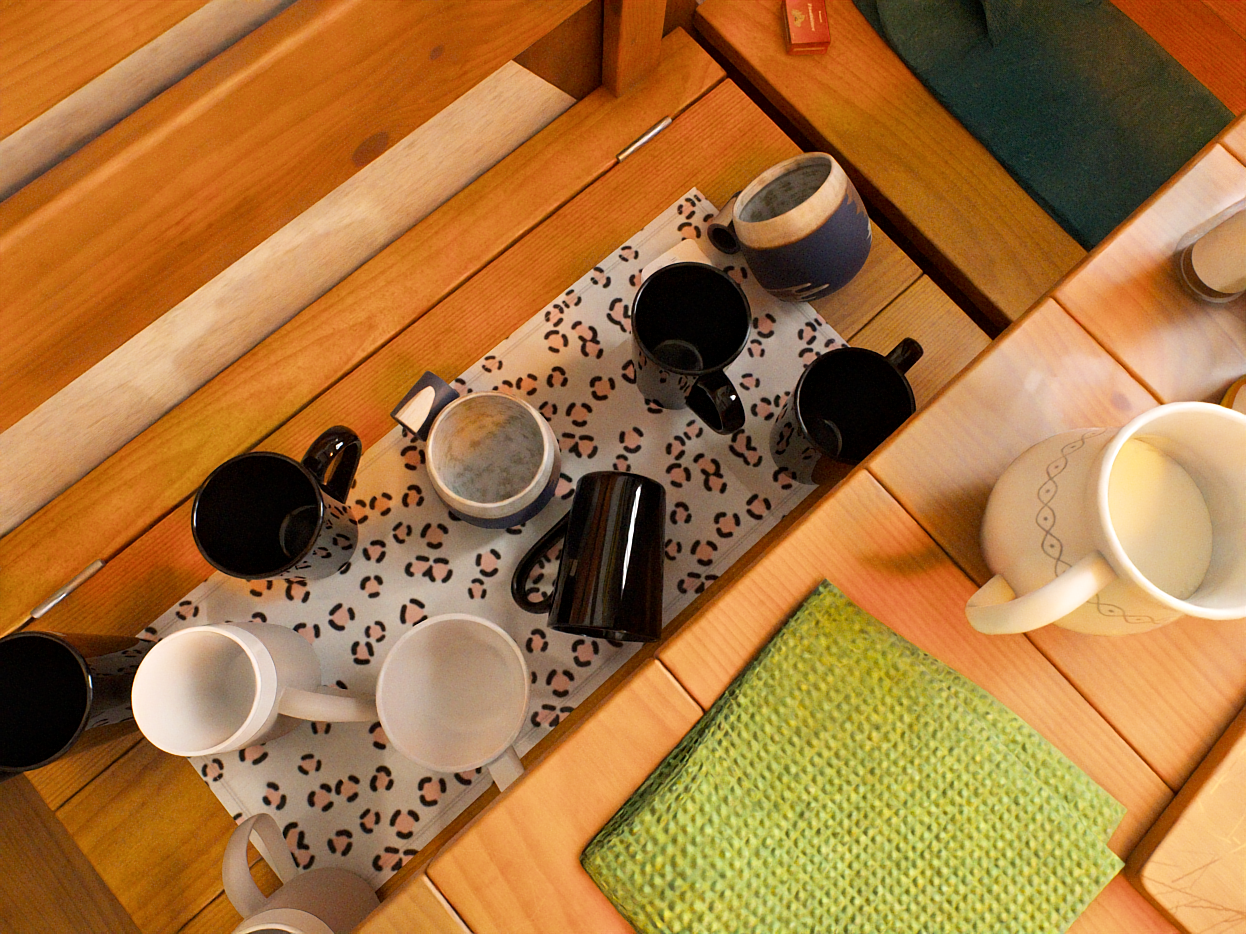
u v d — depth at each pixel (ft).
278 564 1.950
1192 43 2.415
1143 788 1.062
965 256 2.248
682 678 1.066
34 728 1.711
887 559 1.107
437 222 2.204
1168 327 1.192
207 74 1.263
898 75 2.353
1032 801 1.029
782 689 1.048
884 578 1.102
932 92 2.342
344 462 1.867
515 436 2.054
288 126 1.412
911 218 2.265
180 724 1.664
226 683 1.889
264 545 1.939
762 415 2.132
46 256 1.269
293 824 1.890
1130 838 1.049
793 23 2.317
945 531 1.118
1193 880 1.007
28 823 3.252
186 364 1.996
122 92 1.313
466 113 1.999
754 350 2.166
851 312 2.202
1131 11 2.429
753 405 2.136
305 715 1.649
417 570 2.016
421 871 1.026
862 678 1.050
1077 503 0.877
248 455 1.676
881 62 2.359
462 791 1.920
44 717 1.754
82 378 1.773
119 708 1.666
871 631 1.066
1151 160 2.308
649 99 2.304
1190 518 0.966
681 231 2.225
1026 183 2.287
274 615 1.981
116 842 1.870
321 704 1.658
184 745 1.593
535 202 2.227
